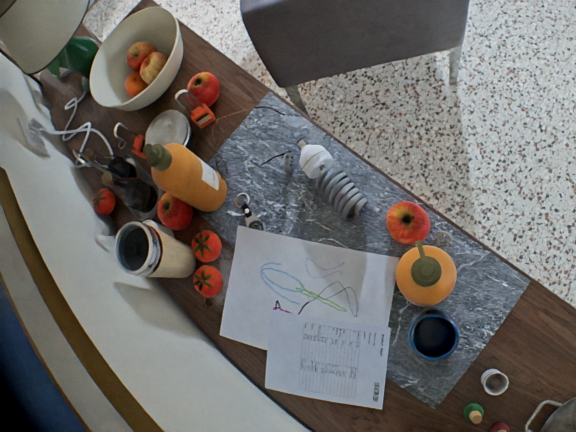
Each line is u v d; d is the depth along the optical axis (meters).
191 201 0.643
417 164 1.642
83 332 0.322
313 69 1.366
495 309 0.656
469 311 0.657
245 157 0.756
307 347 0.641
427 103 1.729
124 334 0.435
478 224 1.558
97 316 0.410
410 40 1.351
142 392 0.356
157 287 0.670
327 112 1.727
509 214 1.567
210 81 0.753
